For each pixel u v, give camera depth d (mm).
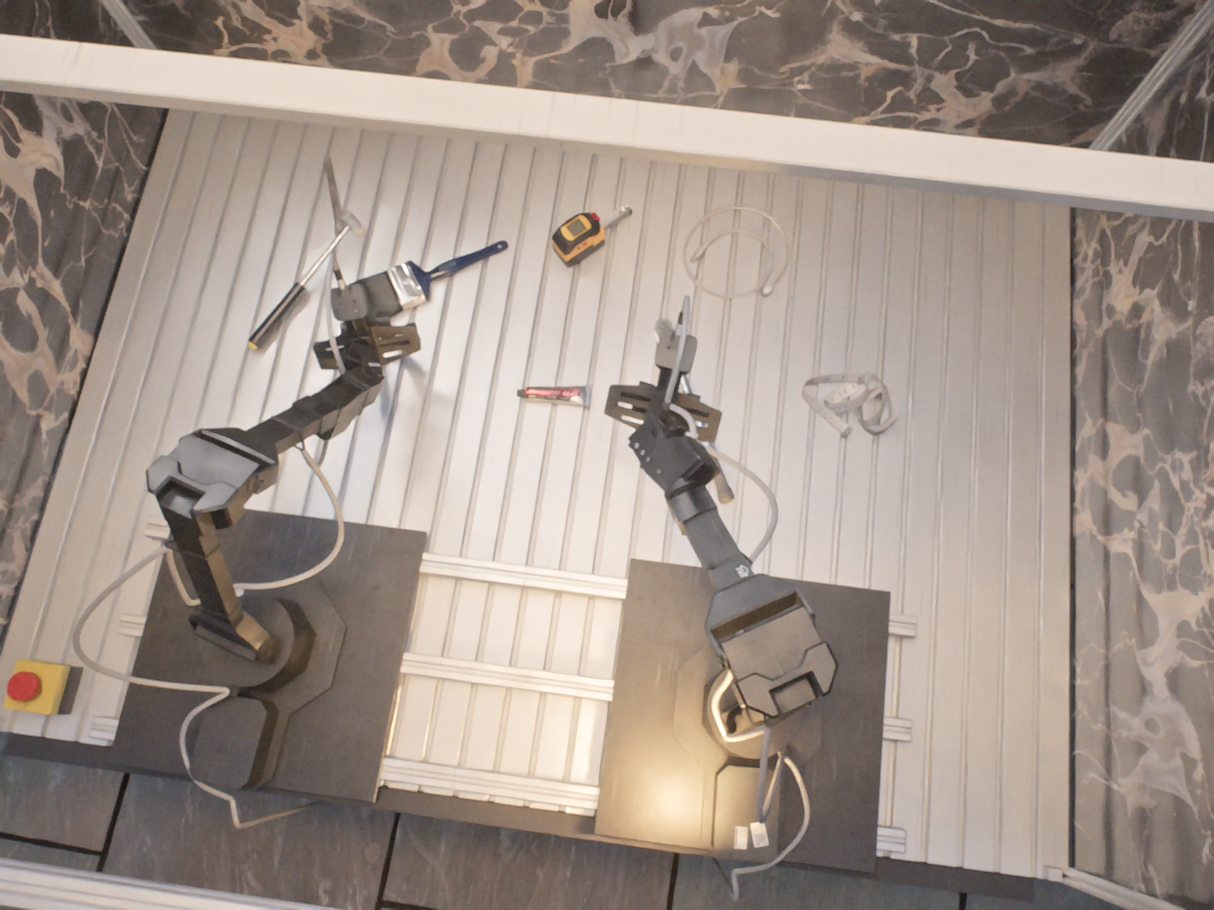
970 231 1507
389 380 1445
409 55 1438
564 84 1457
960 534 1371
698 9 1265
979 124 1418
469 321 1471
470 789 1251
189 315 1479
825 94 1399
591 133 612
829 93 1396
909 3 1205
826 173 611
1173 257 1177
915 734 1294
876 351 1451
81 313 1428
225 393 1442
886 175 604
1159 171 601
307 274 1466
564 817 1271
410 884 1940
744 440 1426
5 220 1246
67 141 1348
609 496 1392
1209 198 595
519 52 1398
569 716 1305
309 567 1329
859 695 1274
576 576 1328
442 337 1465
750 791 1190
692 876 1939
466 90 622
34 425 1353
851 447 1409
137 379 1450
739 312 1471
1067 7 1176
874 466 1413
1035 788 1284
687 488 993
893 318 1466
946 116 1411
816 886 1930
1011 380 1437
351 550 1336
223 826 1974
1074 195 598
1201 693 1004
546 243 1508
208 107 631
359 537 1341
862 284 1483
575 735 1299
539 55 1399
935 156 605
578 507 1387
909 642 1328
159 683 1145
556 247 1464
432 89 623
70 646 1350
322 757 1258
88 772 2006
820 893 1927
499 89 622
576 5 1288
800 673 848
